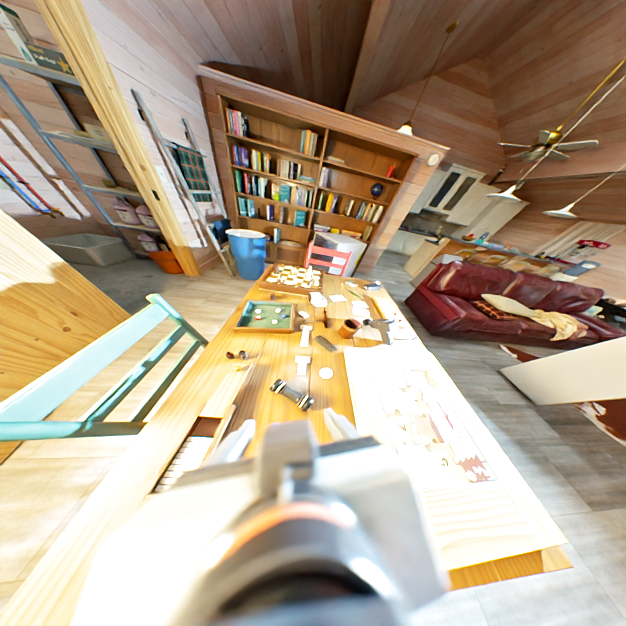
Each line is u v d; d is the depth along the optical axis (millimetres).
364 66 1597
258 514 58
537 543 268
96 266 1696
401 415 403
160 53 1057
